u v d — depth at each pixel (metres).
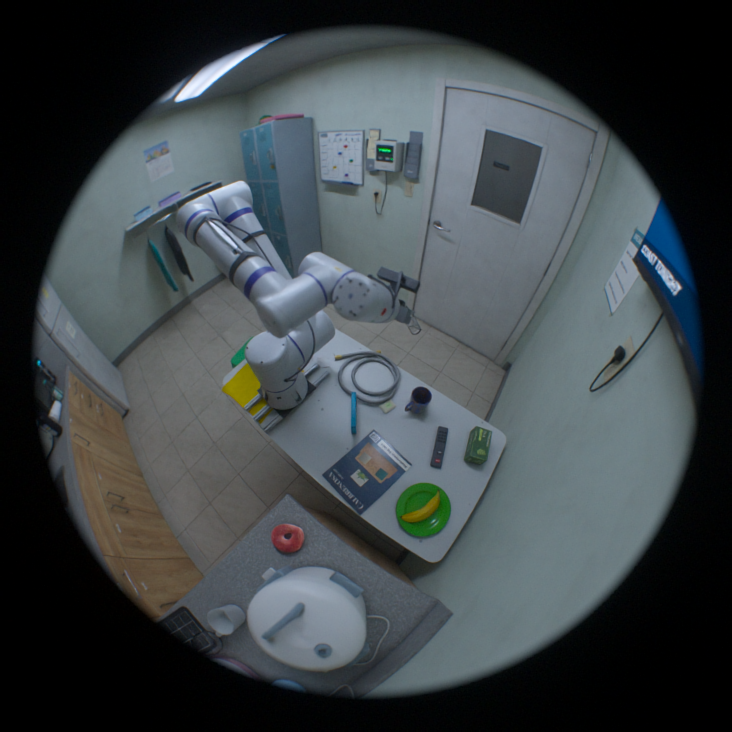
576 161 0.658
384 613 0.415
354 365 1.116
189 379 1.884
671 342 0.190
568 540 0.246
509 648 0.136
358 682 0.233
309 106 1.275
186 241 2.091
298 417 0.954
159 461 1.394
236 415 1.710
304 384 0.967
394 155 1.252
